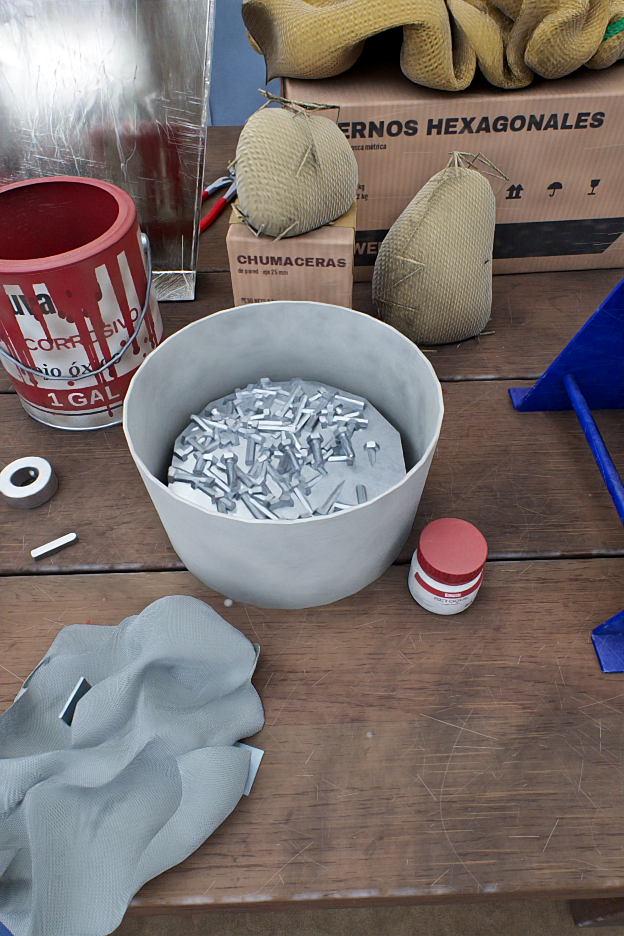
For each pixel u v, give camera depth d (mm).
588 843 414
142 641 468
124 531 579
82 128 747
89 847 402
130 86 723
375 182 731
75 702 455
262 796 434
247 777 428
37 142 755
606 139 716
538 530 576
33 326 559
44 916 367
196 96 731
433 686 483
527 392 689
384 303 726
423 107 674
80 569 556
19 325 559
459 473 620
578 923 1055
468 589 496
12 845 412
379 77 714
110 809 419
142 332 624
